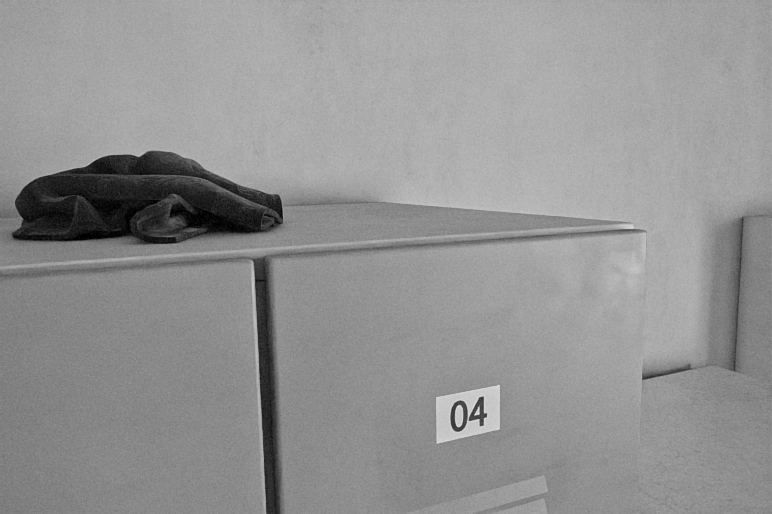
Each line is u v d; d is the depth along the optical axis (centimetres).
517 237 42.8
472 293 40.4
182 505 34.0
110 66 74.6
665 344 120.5
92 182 44.7
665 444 87.4
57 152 73.2
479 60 95.9
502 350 41.9
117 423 32.0
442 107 94.1
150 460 33.0
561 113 103.7
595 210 109.2
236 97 81.2
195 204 44.9
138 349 32.1
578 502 46.5
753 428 92.1
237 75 80.9
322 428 37.0
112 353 31.6
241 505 35.4
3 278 29.4
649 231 115.3
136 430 32.5
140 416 32.5
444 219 54.9
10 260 32.6
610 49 106.5
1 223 61.4
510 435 43.1
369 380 37.9
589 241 44.1
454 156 96.0
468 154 97.0
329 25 85.3
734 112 121.3
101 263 32.5
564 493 45.8
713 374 116.5
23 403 30.1
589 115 106.2
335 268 36.2
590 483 46.8
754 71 122.4
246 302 34.2
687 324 122.5
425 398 39.8
